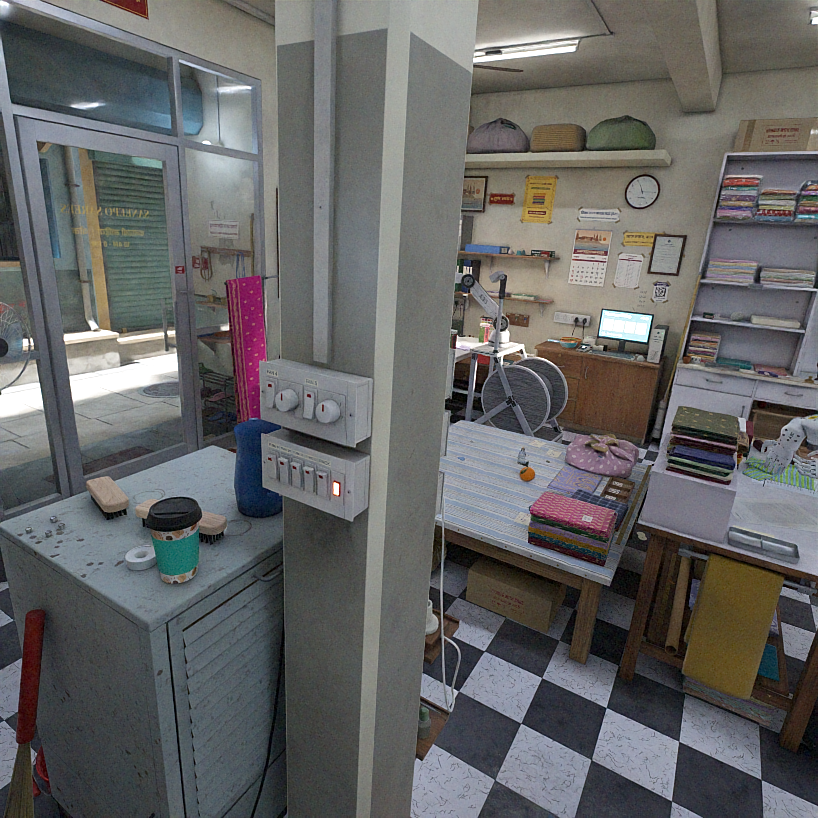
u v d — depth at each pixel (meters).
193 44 3.191
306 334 0.813
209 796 1.048
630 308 4.889
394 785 1.128
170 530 0.881
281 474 0.841
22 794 1.060
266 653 1.107
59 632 1.030
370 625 0.900
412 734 1.159
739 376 4.159
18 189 2.584
